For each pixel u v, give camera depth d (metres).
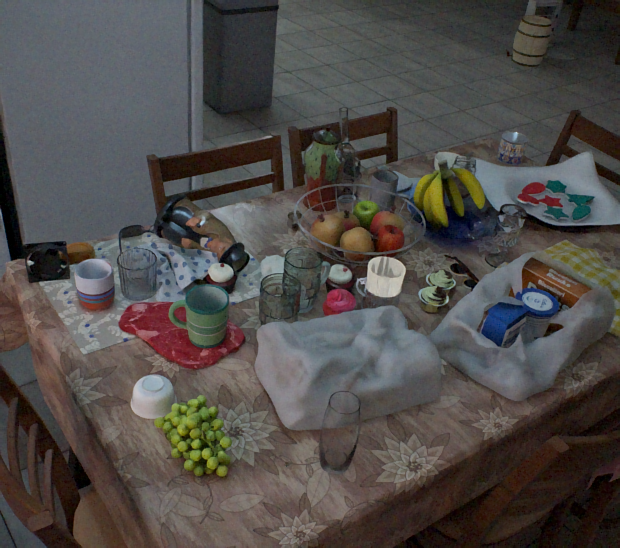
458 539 1.584
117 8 2.147
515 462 1.571
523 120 4.726
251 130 4.230
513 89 5.173
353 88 4.909
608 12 7.158
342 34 5.833
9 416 1.342
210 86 4.361
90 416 1.370
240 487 1.264
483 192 2.002
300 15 6.145
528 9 5.871
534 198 2.183
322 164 1.914
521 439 1.512
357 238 1.727
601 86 5.393
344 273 1.713
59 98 2.187
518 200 2.158
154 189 1.982
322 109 4.573
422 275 1.837
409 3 6.762
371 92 4.880
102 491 1.471
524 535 1.705
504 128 4.592
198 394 1.433
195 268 1.698
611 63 5.859
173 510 1.214
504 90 5.140
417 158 2.377
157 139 2.472
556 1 5.845
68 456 2.231
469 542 1.550
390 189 2.021
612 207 2.150
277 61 5.197
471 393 1.506
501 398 1.502
